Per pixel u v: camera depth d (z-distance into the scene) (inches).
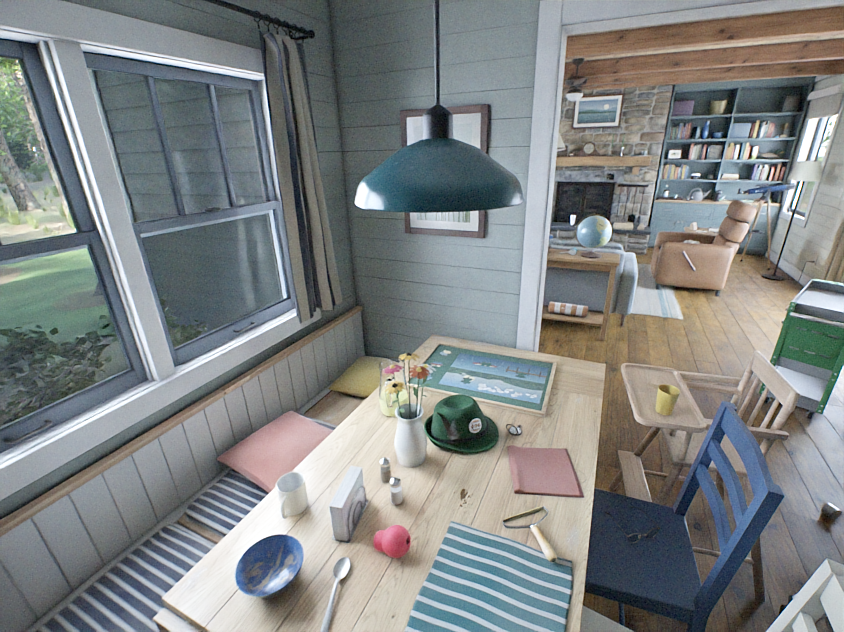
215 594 37.30
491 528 43.37
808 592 31.94
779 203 247.72
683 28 133.96
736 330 156.44
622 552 52.87
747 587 65.08
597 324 150.44
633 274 151.66
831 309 95.40
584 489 47.99
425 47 73.18
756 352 63.53
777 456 92.56
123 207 50.20
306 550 41.41
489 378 71.16
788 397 53.93
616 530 55.99
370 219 91.40
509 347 83.22
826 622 59.59
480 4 67.02
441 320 93.08
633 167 261.17
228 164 66.83
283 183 69.31
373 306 100.10
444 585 37.62
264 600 36.73
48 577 46.47
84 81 44.54
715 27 130.46
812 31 121.23
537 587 37.22
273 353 77.91
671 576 49.58
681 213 269.19
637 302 186.40
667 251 193.38
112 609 45.33
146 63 52.96
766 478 39.08
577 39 147.62
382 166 34.75
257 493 61.10
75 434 48.12
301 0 71.39
